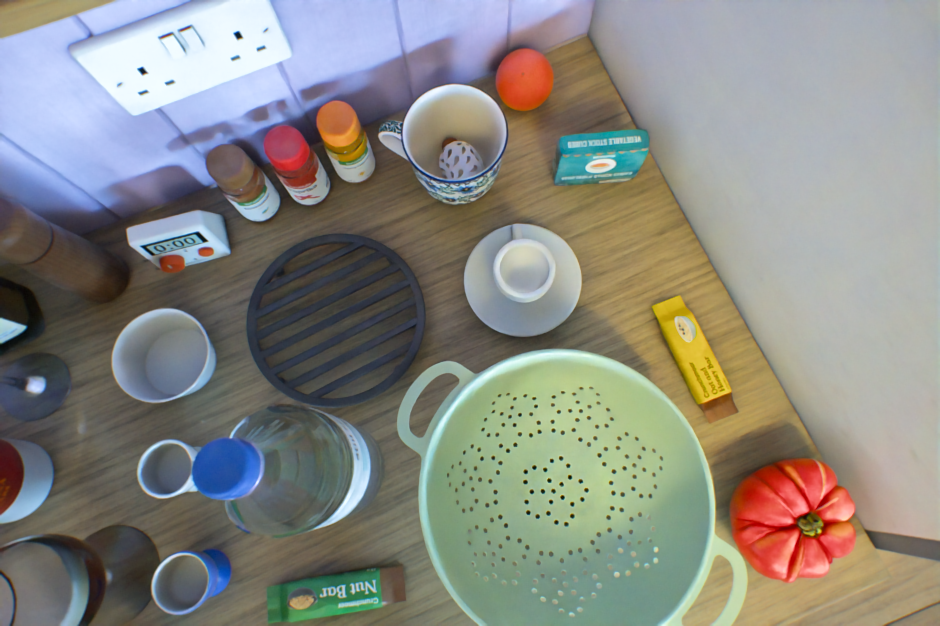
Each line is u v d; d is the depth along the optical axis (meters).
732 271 0.672
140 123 0.605
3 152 0.574
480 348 0.689
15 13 0.365
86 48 0.501
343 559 0.645
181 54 0.532
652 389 0.578
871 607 1.458
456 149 0.685
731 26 0.519
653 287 0.700
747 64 0.519
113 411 0.683
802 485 0.594
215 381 0.687
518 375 0.623
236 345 0.696
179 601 0.605
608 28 0.717
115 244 0.724
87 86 0.544
